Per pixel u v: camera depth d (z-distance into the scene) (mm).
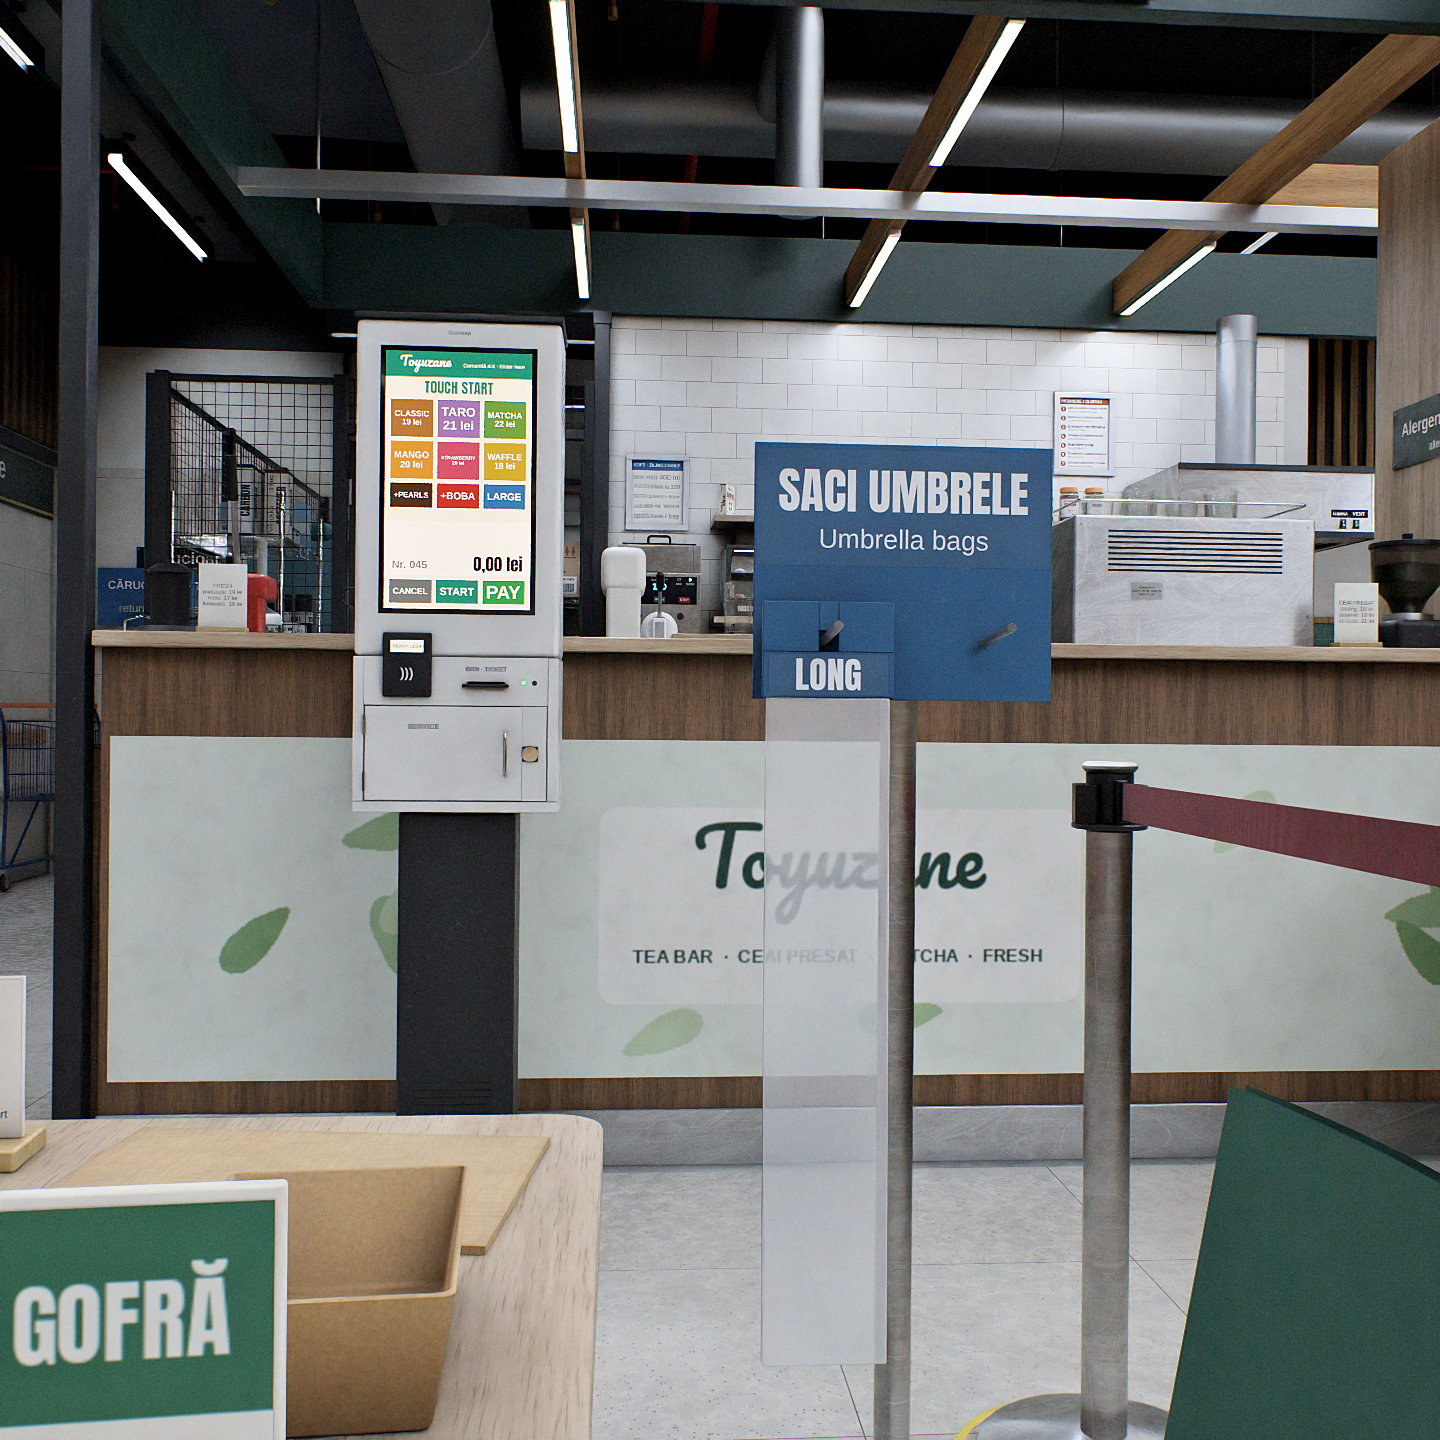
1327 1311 629
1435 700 3260
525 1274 623
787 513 1218
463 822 2691
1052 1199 2919
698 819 3134
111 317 8676
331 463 8774
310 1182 605
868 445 1223
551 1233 673
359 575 2648
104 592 8657
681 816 3131
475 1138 808
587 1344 555
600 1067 3118
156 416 5487
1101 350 5728
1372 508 5231
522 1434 485
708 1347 2220
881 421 5662
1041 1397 2016
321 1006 3074
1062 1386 2102
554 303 5536
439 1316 480
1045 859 3192
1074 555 3302
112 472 8676
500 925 2696
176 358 8704
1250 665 3228
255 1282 286
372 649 2649
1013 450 1233
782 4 3130
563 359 2752
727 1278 2493
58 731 2995
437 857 2688
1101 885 1848
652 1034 3127
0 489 7903
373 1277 603
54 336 8583
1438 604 3660
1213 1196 722
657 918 3128
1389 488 3900
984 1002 3182
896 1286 1229
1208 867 3220
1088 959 1864
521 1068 3106
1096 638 3304
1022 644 1233
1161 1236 2715
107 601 8658
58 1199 281
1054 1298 2420
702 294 5579
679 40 7205
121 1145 789
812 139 5238
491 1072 2695
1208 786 3220
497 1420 494
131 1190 283
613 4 5502
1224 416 5518
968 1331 2287
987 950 3182
